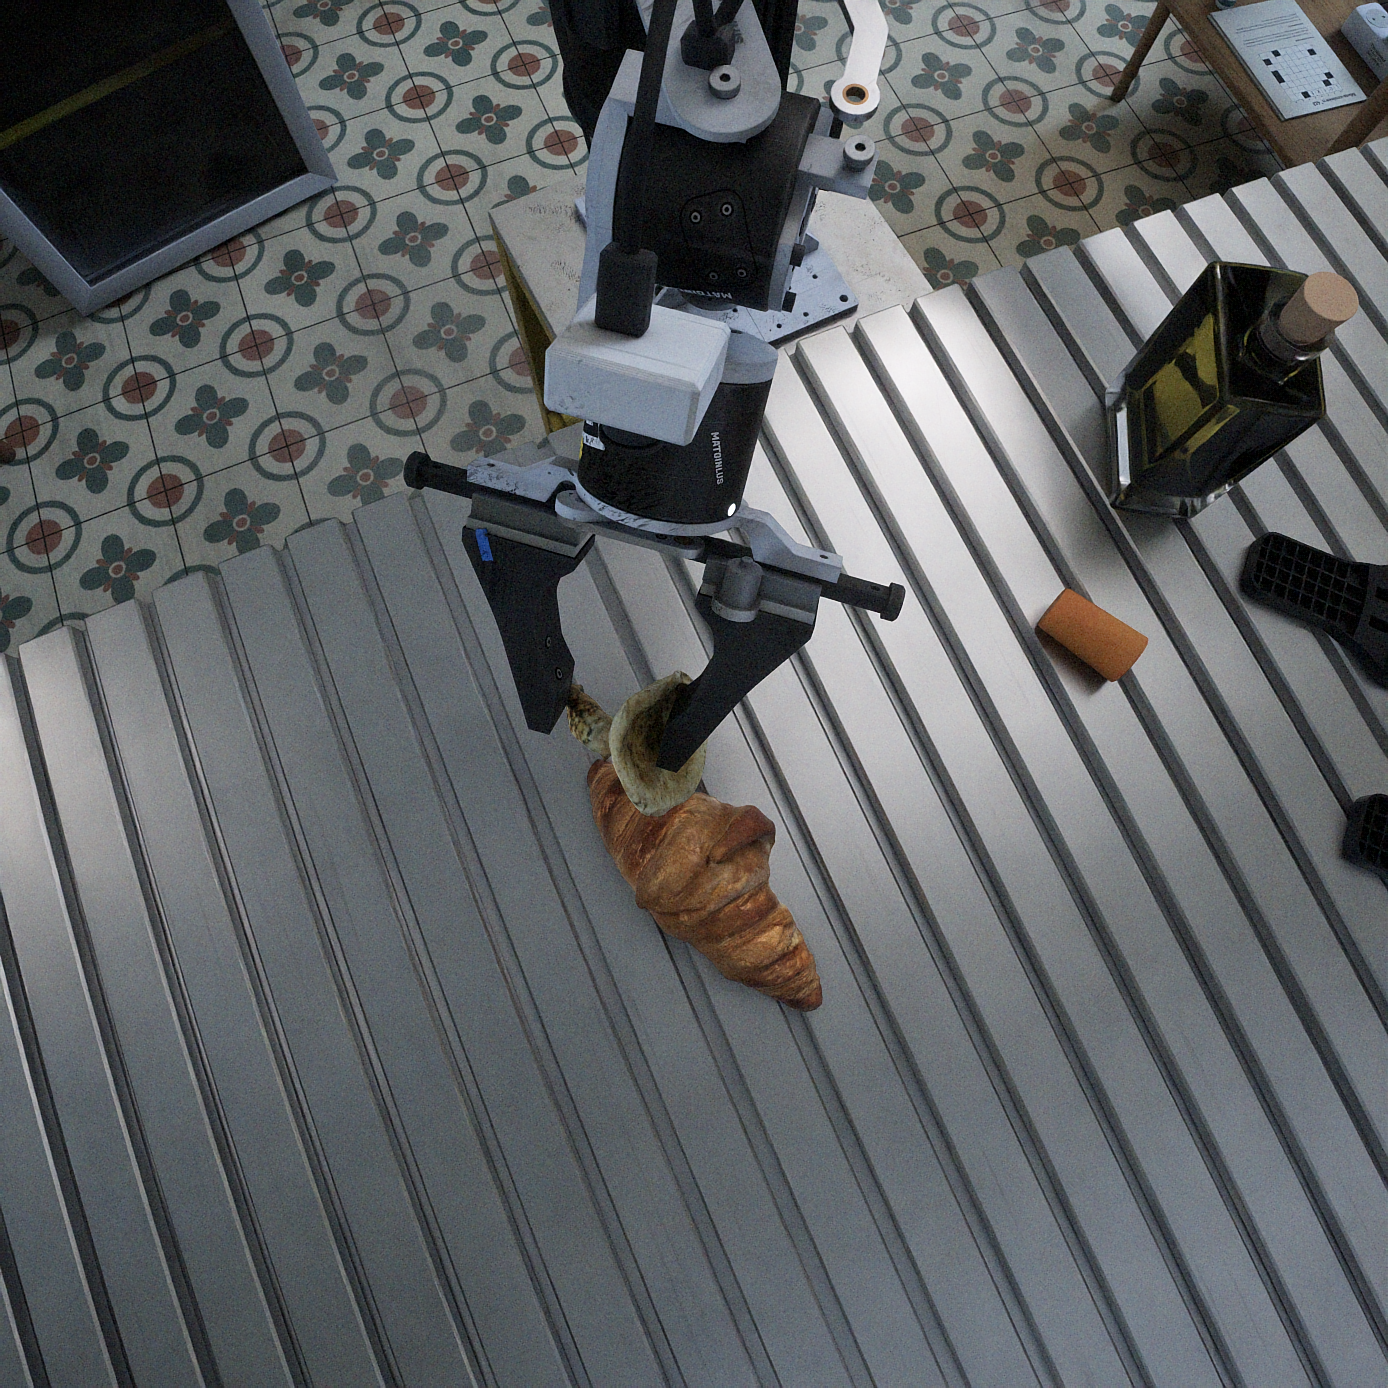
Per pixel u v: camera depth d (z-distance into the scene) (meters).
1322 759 0.466
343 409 1.352
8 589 1.277
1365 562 0.488
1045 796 0.454
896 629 0.476
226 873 0.453
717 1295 0.397
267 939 0.434
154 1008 0.425
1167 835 0.450
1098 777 0.469
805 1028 0.437
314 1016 0.425
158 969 0.430
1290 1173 0.410
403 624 0.475
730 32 0.204
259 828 0.447
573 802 0.452
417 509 0.504
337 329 1.388
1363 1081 0.420
